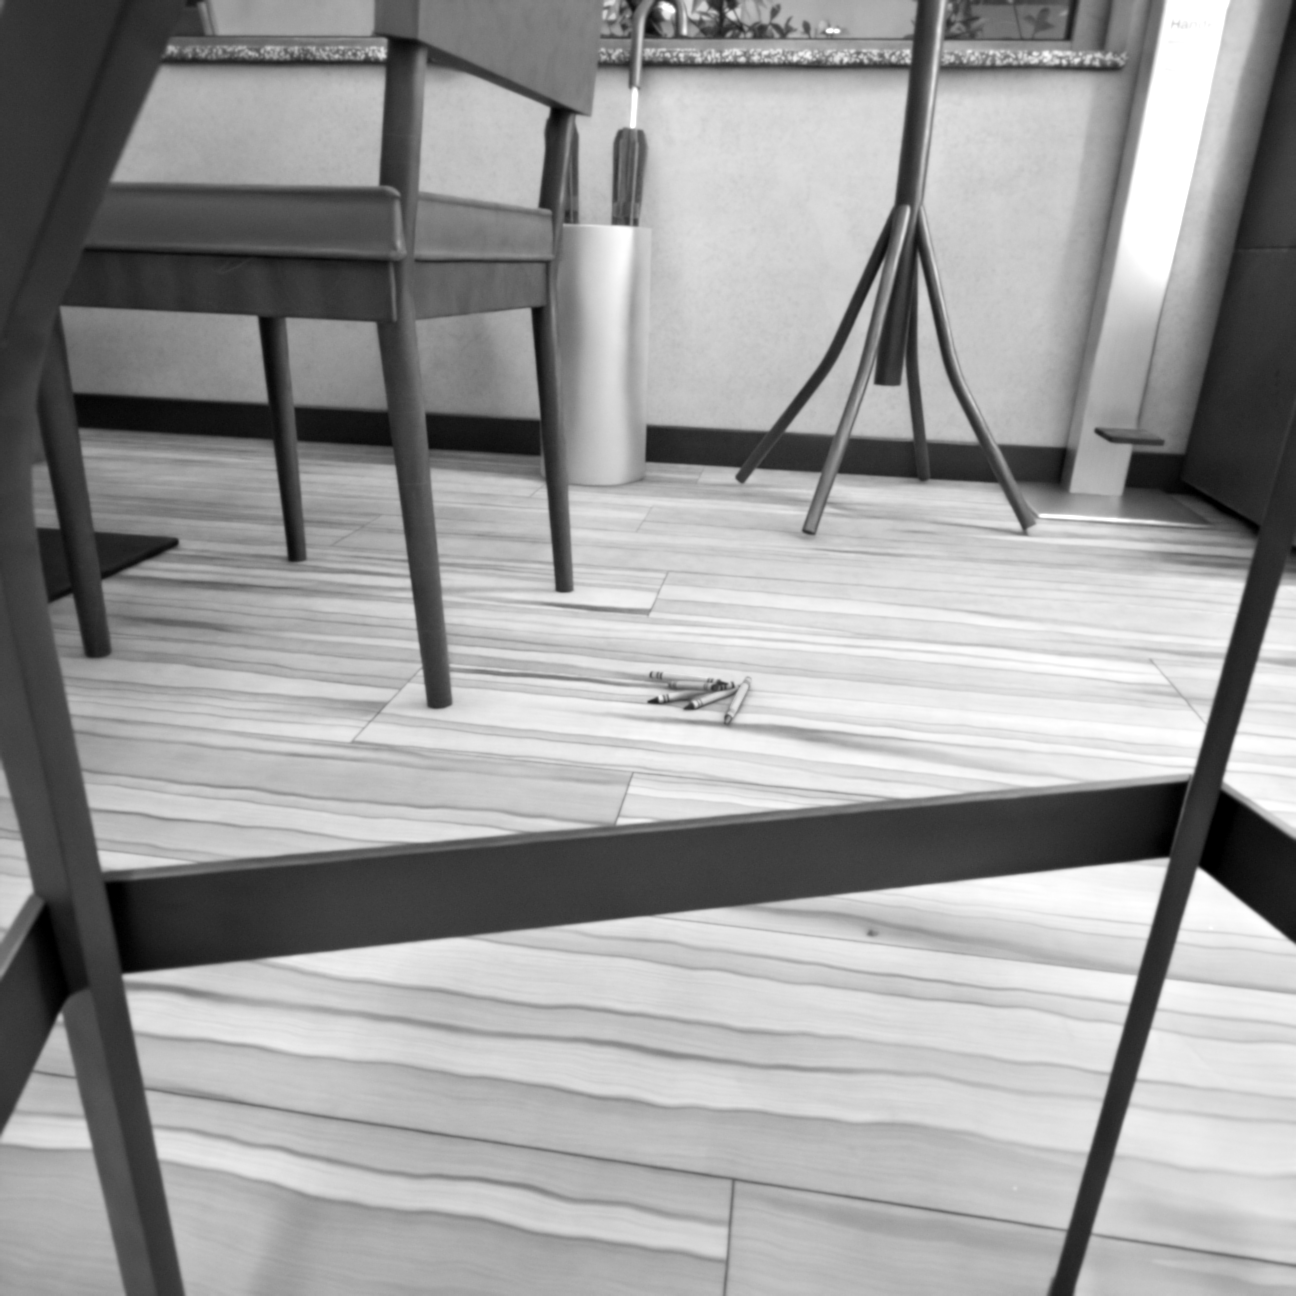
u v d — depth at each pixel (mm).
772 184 1870
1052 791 298
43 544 1365
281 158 1987
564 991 589
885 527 1645
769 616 1219
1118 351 1796
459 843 262
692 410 2051
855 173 1842
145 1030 549
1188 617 1264
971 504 1823
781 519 1673
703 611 1228
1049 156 1785
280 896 255
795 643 1135
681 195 1901
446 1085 520
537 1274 425
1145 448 1945
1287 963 634
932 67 1490
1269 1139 504
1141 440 1688
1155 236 1719
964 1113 513
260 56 1900
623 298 1762
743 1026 567
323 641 1096
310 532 1508
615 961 615
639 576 1352
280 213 793
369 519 1590
